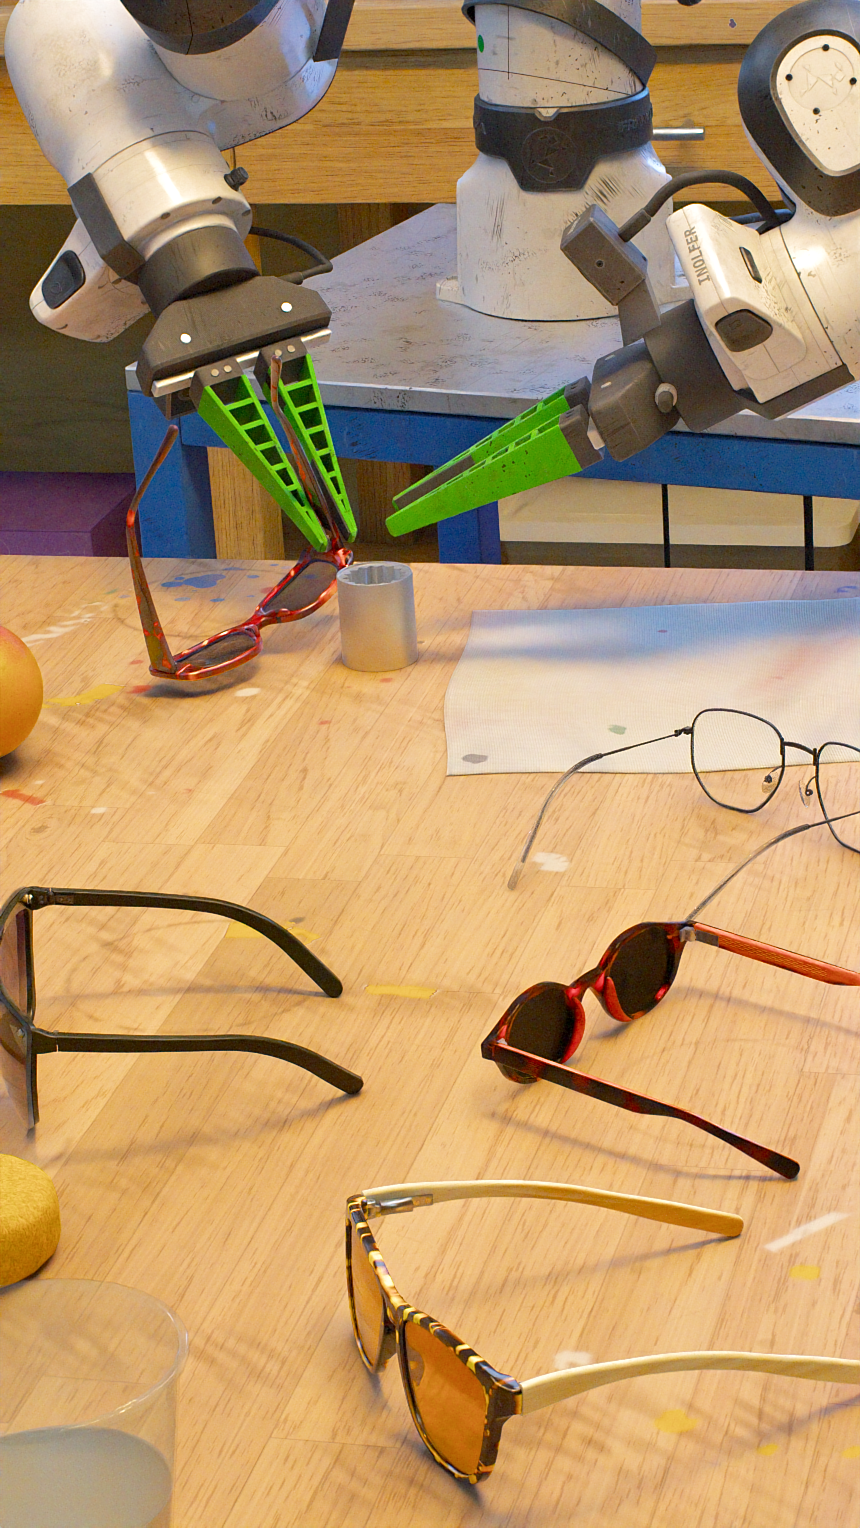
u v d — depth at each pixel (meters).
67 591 2.054
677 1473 1.176
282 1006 1.524
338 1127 1.418
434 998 1.523
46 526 3.591
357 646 1.897
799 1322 1.259
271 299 1.987
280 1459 1.198
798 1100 1.415
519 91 2.392
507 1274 1.303
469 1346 1.258
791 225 1.819
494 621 1.959
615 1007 1.472
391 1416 1.219
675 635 1.921
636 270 1.819
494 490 1.849
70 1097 1.457
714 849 1.652
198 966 1.567
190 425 2.382
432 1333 1.175
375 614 1.887
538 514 3.471
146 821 1.725
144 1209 1.365
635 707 1.824
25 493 3.700
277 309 1.985
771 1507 1.154
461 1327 1.270
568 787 1.733
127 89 2.001
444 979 1.539
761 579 1.999
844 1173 1.358
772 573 2.008
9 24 2.040
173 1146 1.412
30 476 3.755
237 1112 1.436
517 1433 1.204
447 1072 1.457
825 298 1.795
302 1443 1.207
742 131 3.070
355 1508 1.169
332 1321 1.280
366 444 2.328
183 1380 1.249
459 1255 1.318
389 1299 1.204
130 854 1.689
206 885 1.649
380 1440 1.205
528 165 2.402
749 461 2.213
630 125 2.406
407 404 2.302
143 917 1.620
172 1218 1.357
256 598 2.022
